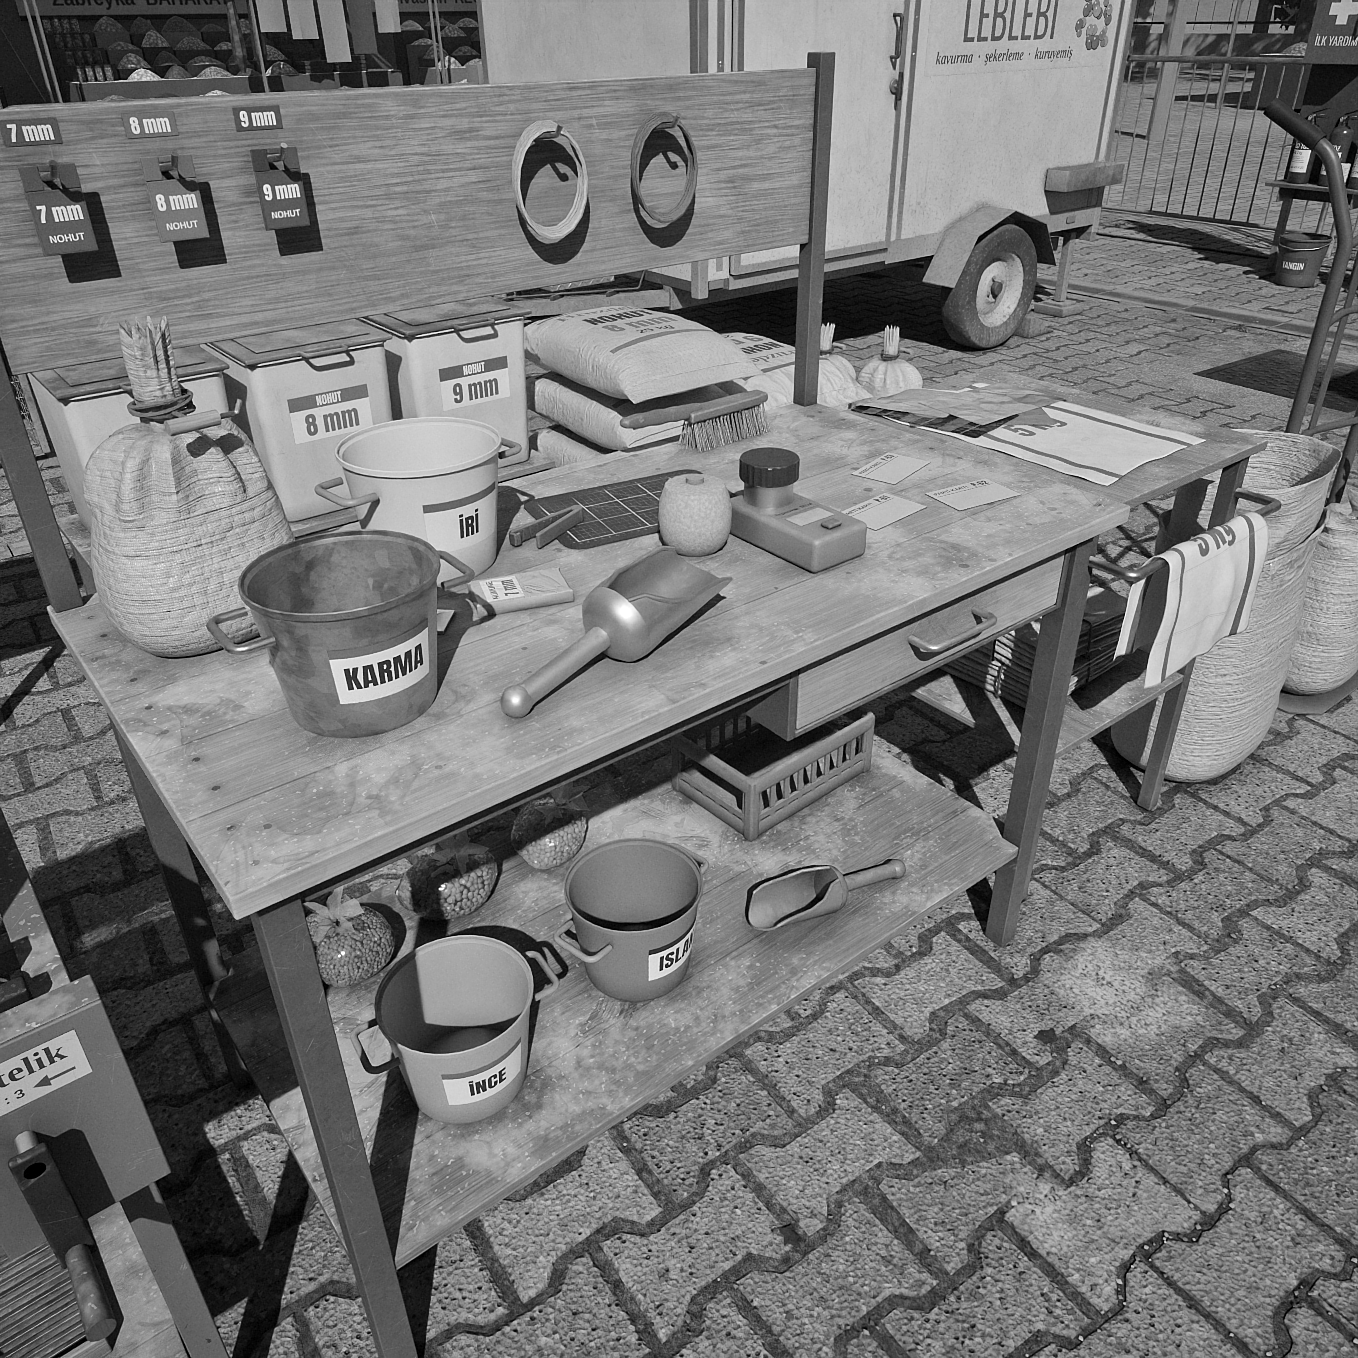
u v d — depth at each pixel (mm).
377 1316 1193
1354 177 5858
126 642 1167
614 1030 1442
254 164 1148
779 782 1893
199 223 1137
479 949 1389
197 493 1078
